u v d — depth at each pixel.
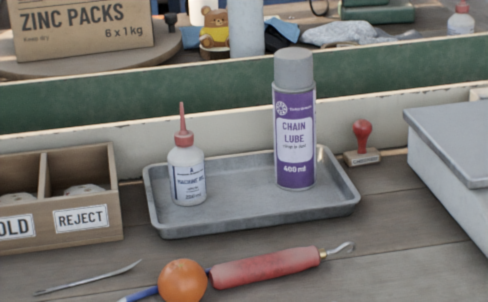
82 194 1.195
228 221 1.214
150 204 1.263
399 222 1.241
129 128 1.368
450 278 1.106
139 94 1.614
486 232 1.108
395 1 2.143
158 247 1.209
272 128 1.415
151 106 1.628
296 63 1.248
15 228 1.192
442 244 1.185
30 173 1.344
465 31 1.853
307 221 1.256
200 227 1.218
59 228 1.204
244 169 1.407
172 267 1.067
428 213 1.261
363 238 1.205
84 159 1.351
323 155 1.414
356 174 1.387
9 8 1.779
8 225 1.188
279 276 1.123
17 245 1.204
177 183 1.290
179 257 1.182
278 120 1.296
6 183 1.343
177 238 1.223
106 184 1.375
